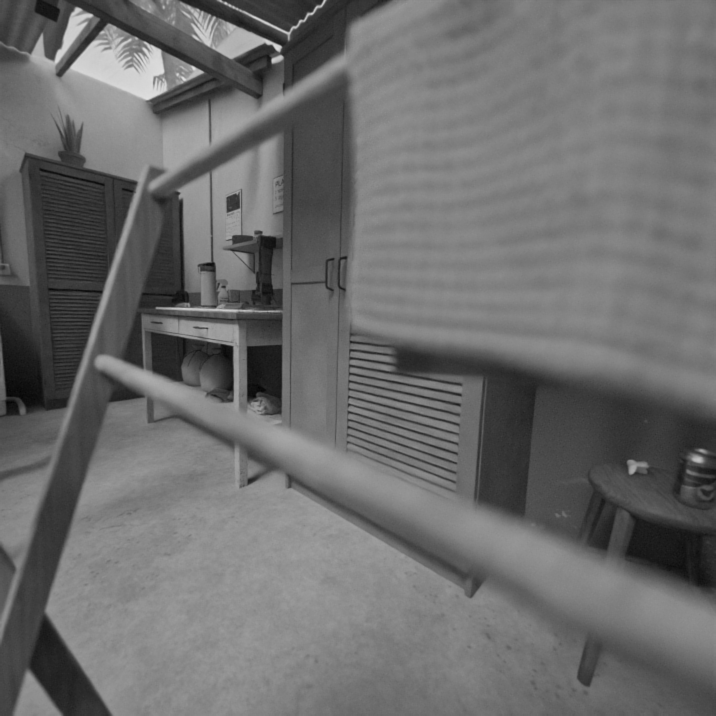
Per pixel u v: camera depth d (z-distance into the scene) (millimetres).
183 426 2594
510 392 1158
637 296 89
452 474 1090
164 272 3383
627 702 809
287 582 1135
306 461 127
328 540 1350
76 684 377
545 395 1335
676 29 87
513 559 78
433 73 136
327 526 1438
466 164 133
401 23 142
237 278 2826
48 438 2284
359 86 161
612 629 65
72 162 2931
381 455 1285
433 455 1137
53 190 2755
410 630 977
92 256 2965
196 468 1922
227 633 951
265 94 2412
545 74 106
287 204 1546
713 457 772
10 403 3046
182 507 1543
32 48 2800
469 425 1032
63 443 334
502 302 122
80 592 1071
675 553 1109
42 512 328
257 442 148
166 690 805
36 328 2947
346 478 113
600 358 90
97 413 351
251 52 2259
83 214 2892
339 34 1277
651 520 782
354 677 846
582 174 97
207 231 3125
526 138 113
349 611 1032
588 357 92
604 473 958
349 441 1383
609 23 92
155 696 791
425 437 1148
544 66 106
